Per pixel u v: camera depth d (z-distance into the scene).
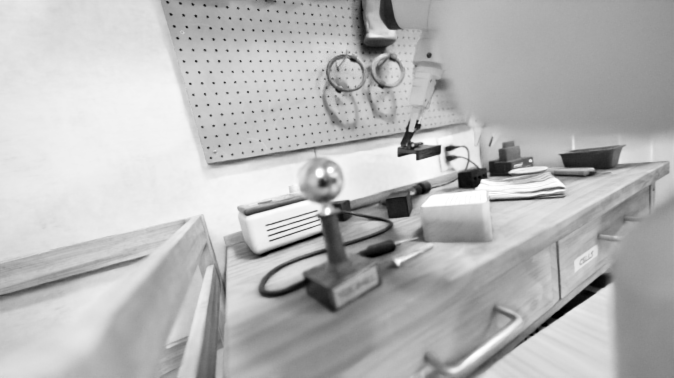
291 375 0.199
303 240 0.551
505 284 0.362
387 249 0.379
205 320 0.349
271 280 0.371
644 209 0.607
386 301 0.260
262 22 0.632
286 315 0.271
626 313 0.118
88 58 0.508
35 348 0.110
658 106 0.061
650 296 0.104
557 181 0.543
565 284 0.445
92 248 0.512
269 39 0.642
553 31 0.057
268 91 0.648
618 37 0.051
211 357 0.325
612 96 0.060
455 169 1.012
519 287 0.379
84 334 0.113
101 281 0.538
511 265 0.328
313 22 0.691
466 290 0.289
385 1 0.481
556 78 0.062
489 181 0.713
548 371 0.288
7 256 0.474
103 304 0.145
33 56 0.474
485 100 0.083
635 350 0.115
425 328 0.294
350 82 0.753
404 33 0.832
